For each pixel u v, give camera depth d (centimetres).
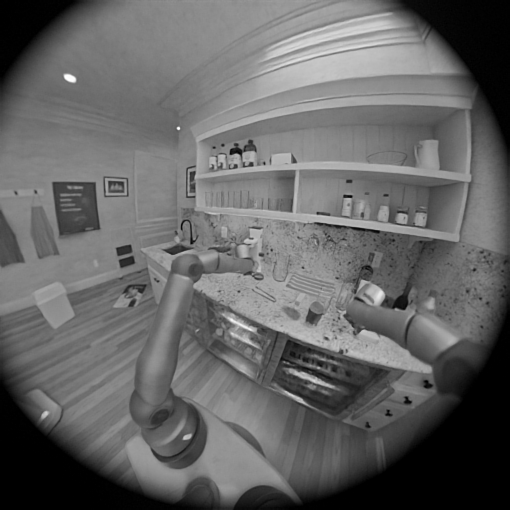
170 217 300.9
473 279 19.3
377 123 54.1
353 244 77.2
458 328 19.7
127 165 199.4
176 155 283.9
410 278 56.3
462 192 25.7
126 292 172.3
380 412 27.9
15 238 74.8
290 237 102.2
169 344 23.7
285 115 65.9
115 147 173.6
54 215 117.2
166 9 36.8
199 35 59.9
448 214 33.4
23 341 50.0
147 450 12.7
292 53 66.3
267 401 64.8
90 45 42.5
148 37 53.5
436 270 38.3
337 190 79.0
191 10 40.4
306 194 91.3
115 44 50.2
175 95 129.5
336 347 37.8
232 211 98.6
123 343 96.0
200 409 25.5
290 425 47.7
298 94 55.5
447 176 28.3
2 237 62.3
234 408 60.4
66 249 134.5
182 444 13.9
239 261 49.8
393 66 37.4
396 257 61.4
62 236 128.9
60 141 104.4
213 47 71.9
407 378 23.5
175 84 111.9
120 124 163.1
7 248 67.5
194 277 32.9
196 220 160.6
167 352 22.7
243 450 15.8
